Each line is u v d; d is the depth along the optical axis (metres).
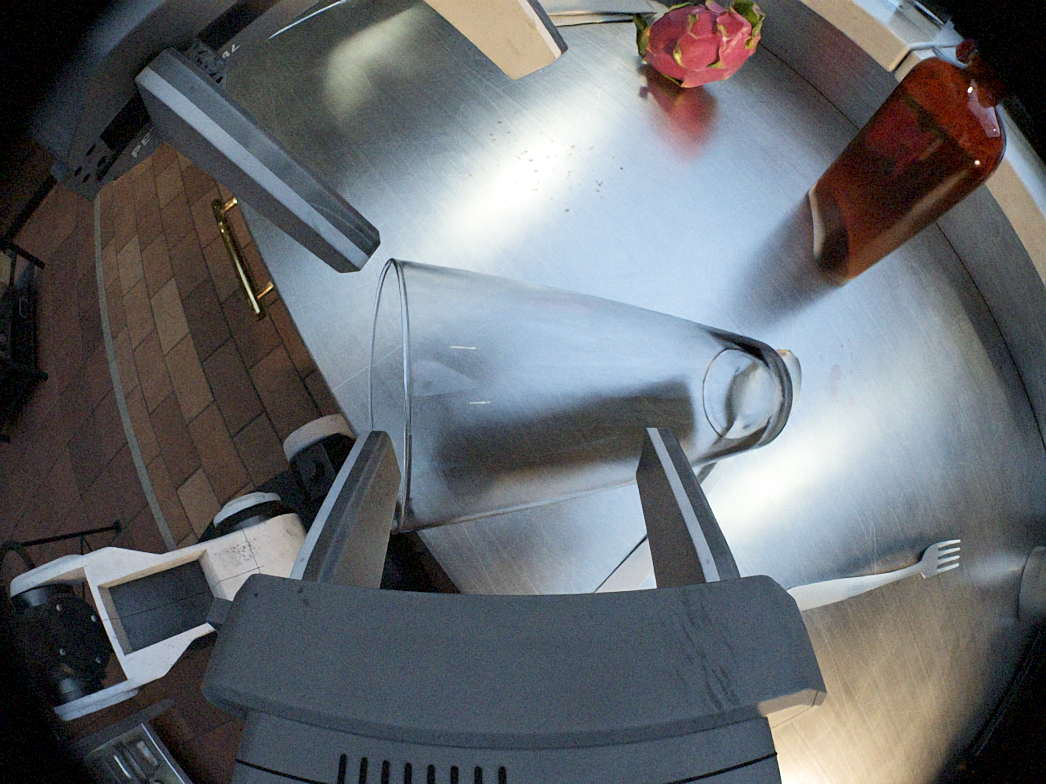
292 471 0.887
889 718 0.185
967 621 0.199
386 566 0.844
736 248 0.252
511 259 0.245
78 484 1.012
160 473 1.043
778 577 0.211
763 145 0.276
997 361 0.248
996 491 0.222
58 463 1.021
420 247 0.246
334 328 0.234
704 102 0.283
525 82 0.280
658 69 0.274
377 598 0.060
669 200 0.258
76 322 1.142
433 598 0.061
